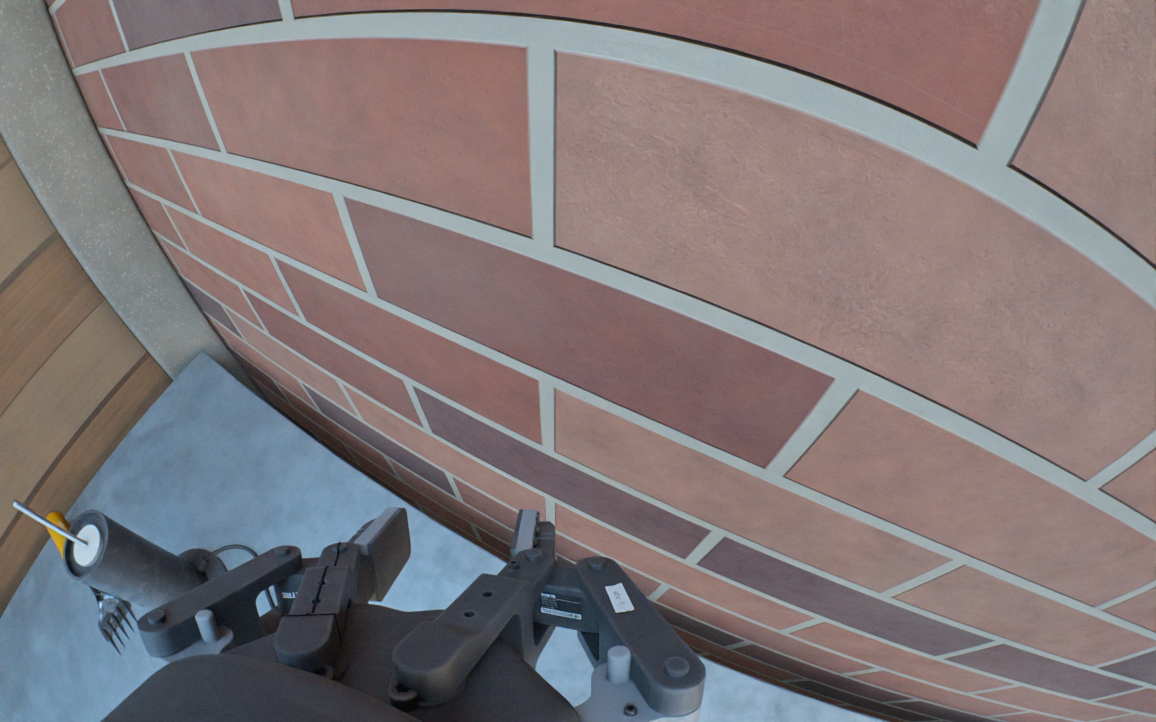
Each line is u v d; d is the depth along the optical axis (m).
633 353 0.179
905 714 0.408
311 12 0.124
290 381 0.522
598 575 0.119
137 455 0.438
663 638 0.090
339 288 0.264
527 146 0.133
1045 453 0.107
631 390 0.197
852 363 0.130
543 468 0.305
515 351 0.218
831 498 0.182
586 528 0.354
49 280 0.337
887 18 0.065
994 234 0.081
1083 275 0.071
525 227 0.158
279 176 0.209
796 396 0.152
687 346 0.162
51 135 0.265
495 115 0.129
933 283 0.099
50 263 0.332
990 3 0.050
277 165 0.202
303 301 0.311
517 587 0.105
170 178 0.291
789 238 0.114
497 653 0.088
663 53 0.095
